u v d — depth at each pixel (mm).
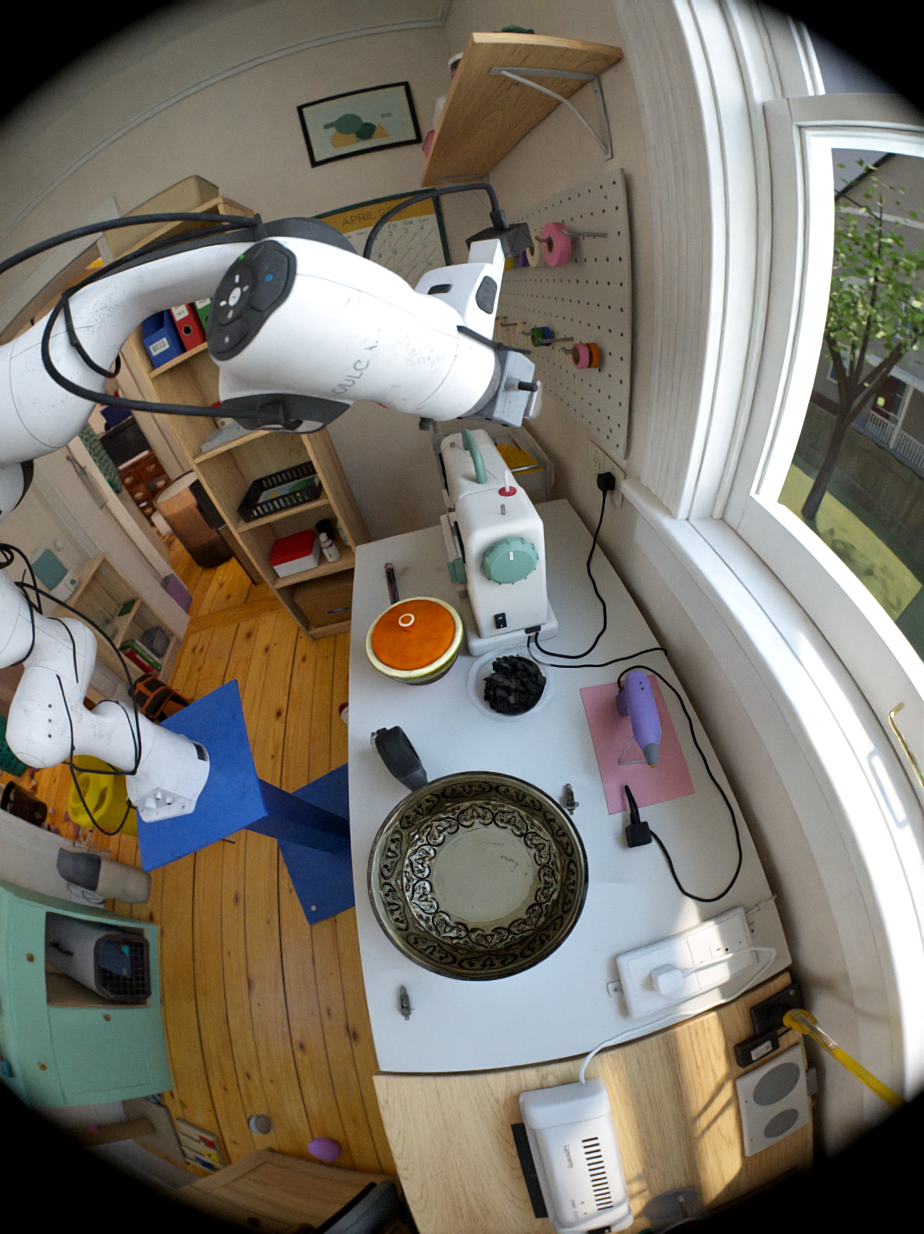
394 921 334
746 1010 221
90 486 1489
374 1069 561
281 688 1647
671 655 658
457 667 691
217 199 482
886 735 236
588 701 598
